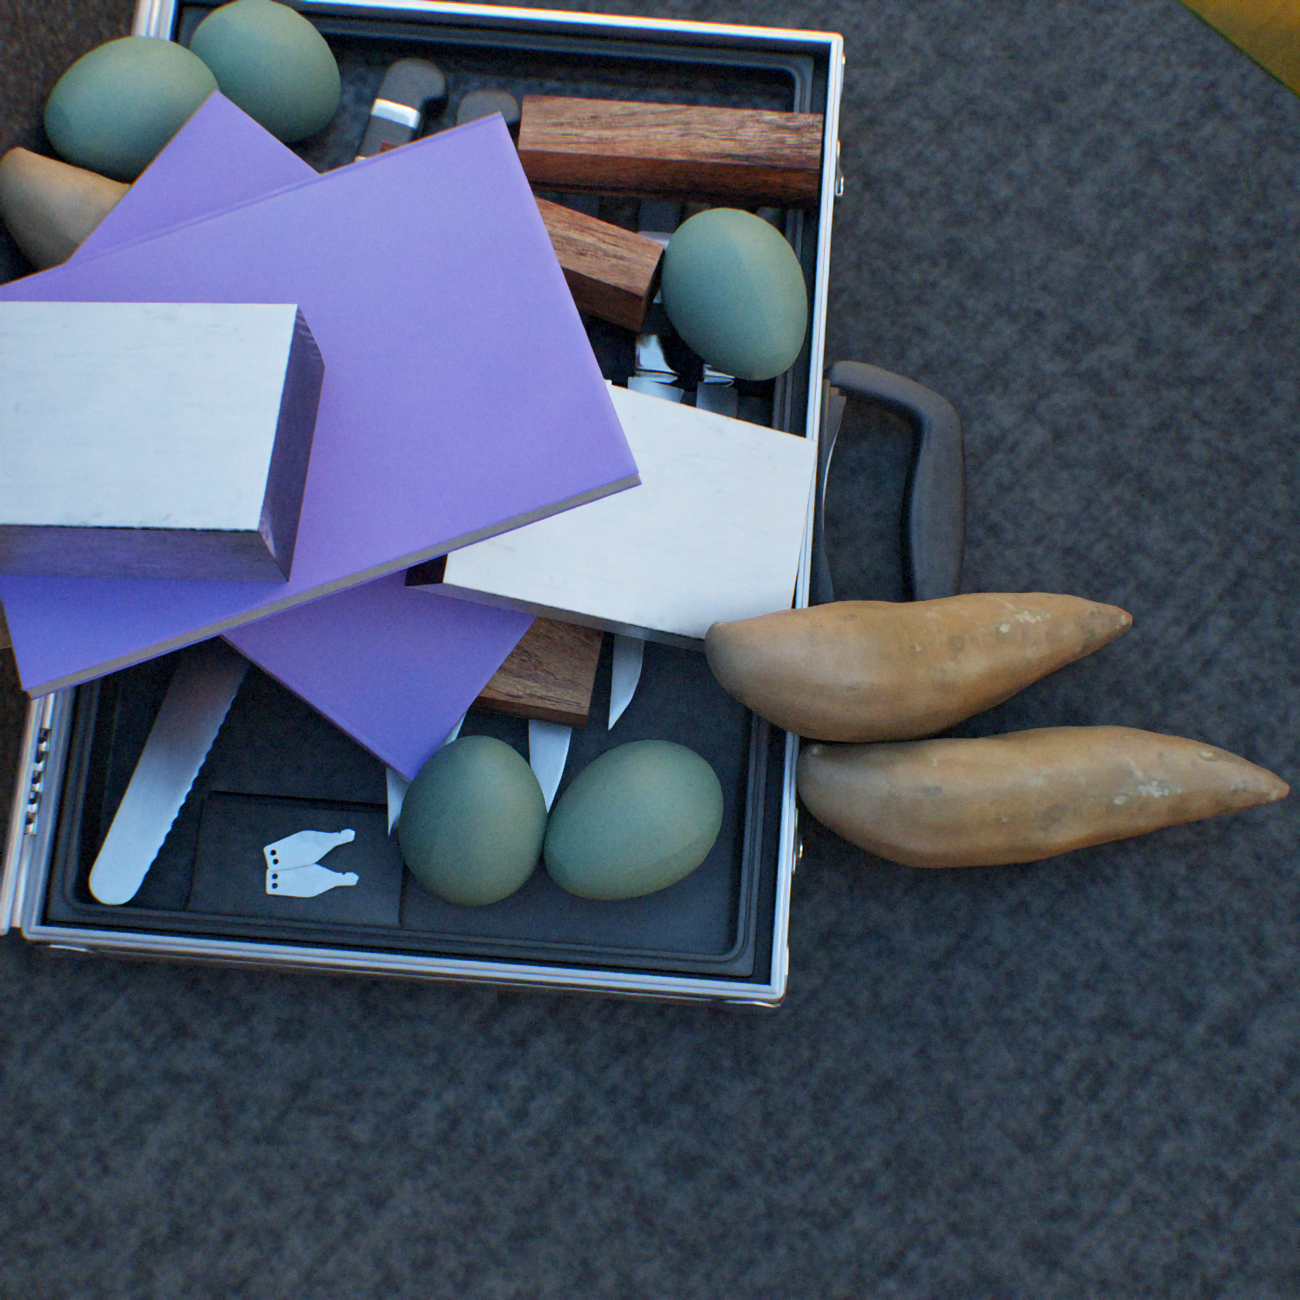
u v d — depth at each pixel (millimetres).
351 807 950
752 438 915
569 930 933
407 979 924
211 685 945
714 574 906
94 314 812
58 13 949
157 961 932
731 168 964
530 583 870
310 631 894
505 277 846
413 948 907
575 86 1035
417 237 858
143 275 866
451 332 838
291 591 802
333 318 847
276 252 863
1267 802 920
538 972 895
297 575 804
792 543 923
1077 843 920
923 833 902
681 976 910
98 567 805
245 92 962
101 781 942
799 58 1015
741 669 872
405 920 933
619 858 886
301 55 968
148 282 864
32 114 932
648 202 999
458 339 837
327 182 873
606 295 959
